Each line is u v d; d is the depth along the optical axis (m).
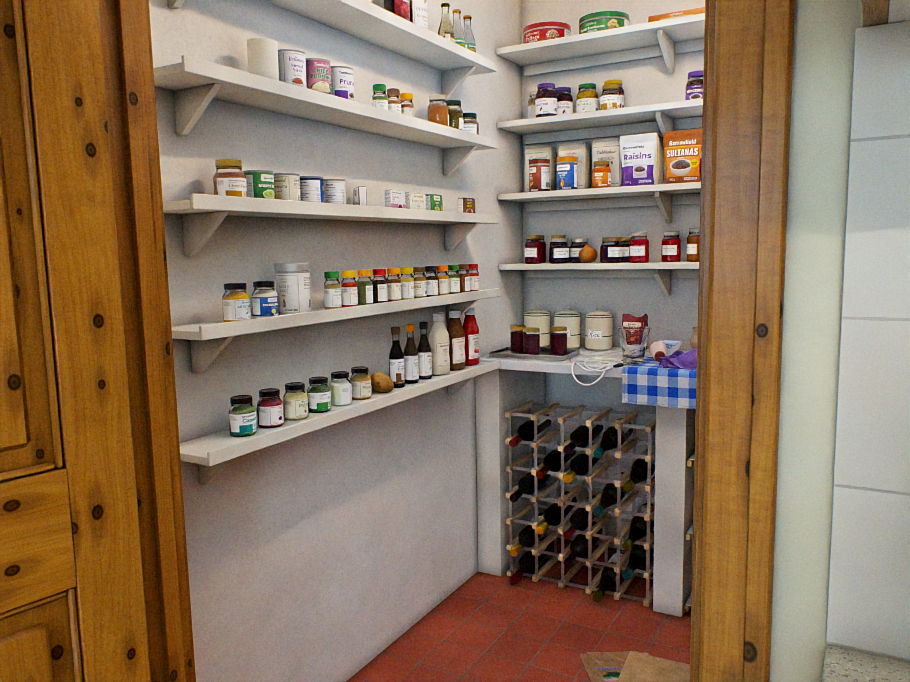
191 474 1.655
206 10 1.632
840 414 0.653
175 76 1.440
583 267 2.789
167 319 1.237
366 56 2.146
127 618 1.143
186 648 1.305
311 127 1.952
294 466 1.955
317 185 1.830
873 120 0.614
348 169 2.097
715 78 0.665
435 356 2.409
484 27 2.773
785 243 0.655
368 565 2.273
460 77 2.477
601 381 3.070
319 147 1.984
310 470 2.013
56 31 1.008
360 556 2.235
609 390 3.057
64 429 1.051
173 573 1.257
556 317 2.993
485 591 2.760
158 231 1.213
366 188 2.176
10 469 1.011
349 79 1.905
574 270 3.047
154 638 1.244
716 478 0.705
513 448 2.927
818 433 0.670
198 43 1.617
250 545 1.827
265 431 1.708
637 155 2.682
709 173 0.690
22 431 1.012
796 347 0.671
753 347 0.672
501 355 2.785
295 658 1.994
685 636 2.415
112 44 1.125
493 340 2.962
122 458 1.120
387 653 2.349
